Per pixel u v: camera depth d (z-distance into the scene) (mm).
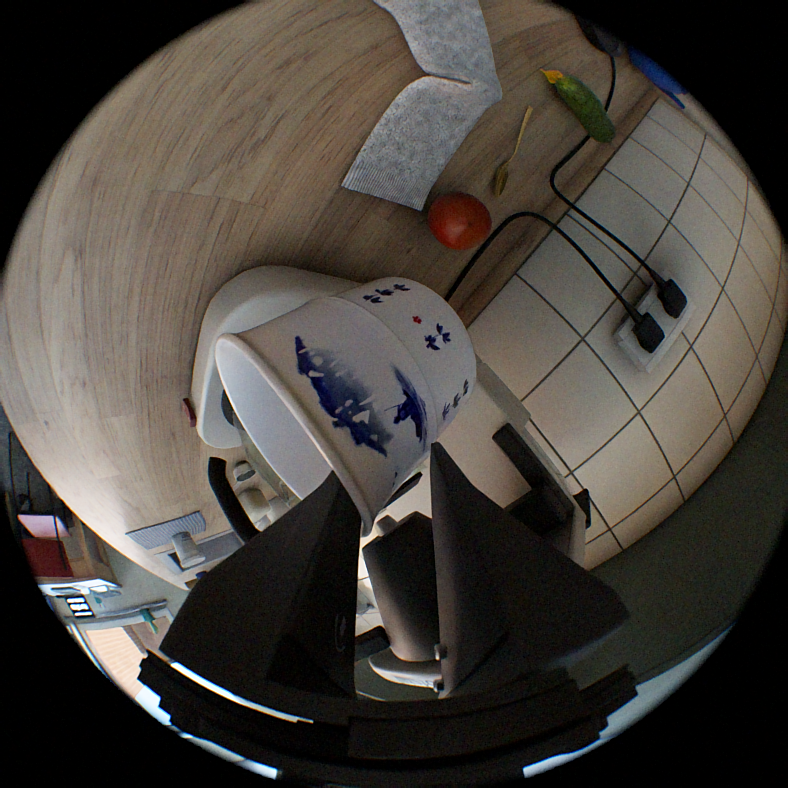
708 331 193
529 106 132
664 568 164
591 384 341
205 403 170
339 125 106
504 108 134
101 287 74
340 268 221
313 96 78
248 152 90
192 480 301
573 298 342
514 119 150
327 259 203
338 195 157
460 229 180
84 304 67
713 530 110
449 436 258
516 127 161
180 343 159
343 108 95
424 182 179
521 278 387
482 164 197
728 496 114
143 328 122
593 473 343
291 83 62
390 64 71
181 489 294
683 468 235
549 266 356
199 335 158
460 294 407
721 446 177
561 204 312
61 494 80
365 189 157
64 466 86
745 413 133
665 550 192
